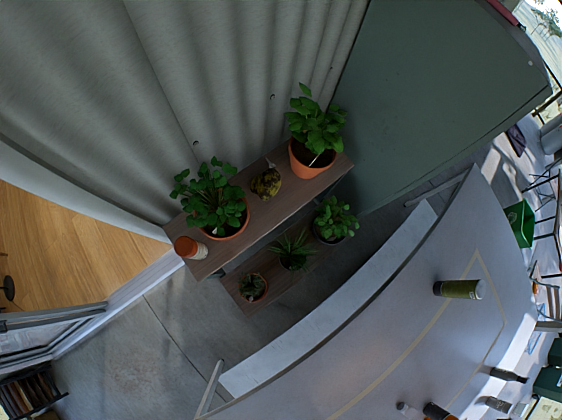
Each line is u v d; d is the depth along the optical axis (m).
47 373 1.092
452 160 0.450
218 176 0.499
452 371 0.585
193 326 1.361
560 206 0.795
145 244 1.494
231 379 1.075
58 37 0.137
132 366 1.268
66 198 0.331
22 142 0.201
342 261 1.462
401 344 0.642
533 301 0.612
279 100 0.572
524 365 1.001
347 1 0.330
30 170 0.228
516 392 0.891
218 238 0.558
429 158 0.520
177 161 0.523
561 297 1.137
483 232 0.738
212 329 1.358
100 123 0.281
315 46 0.432
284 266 0.906
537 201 1.565
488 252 0.713
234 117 0.509
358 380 0.616
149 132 0.390
